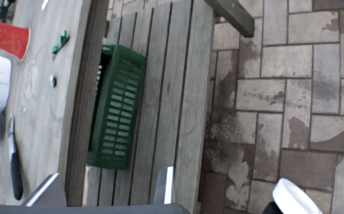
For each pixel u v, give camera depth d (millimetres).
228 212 1130
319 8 986
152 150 1105
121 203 1180
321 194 899
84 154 582
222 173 1178
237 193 1115
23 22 773
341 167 865
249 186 1087
